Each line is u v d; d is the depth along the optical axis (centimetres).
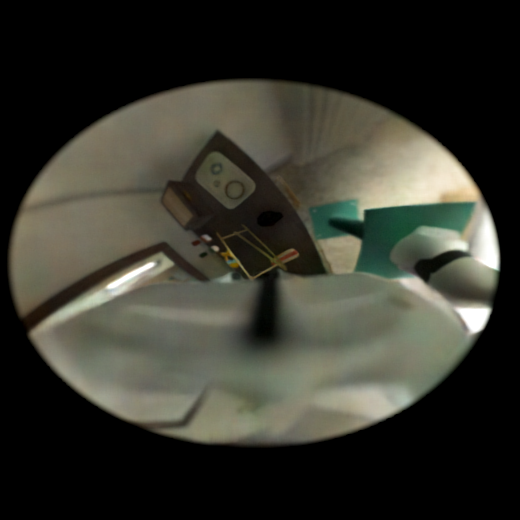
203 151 15.0
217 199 25.6
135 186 22.3
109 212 18.1
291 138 21.4
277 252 36.5
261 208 26.0
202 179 22.1
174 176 29.9
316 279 6.0
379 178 33.8
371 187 42.0
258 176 18.9
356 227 36.3
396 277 21.4
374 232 17.4
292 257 32.0
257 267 47.3
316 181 57.0
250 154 34.3
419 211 8.4
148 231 29.4
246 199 25.1
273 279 6.5
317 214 78.0
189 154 21.2
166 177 27.8
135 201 25.3
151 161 16.0
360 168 35.0
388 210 12.4
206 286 6.1
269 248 36.4
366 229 17.9
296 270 39.9
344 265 106.4
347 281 5.2
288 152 39.4
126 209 22.8
